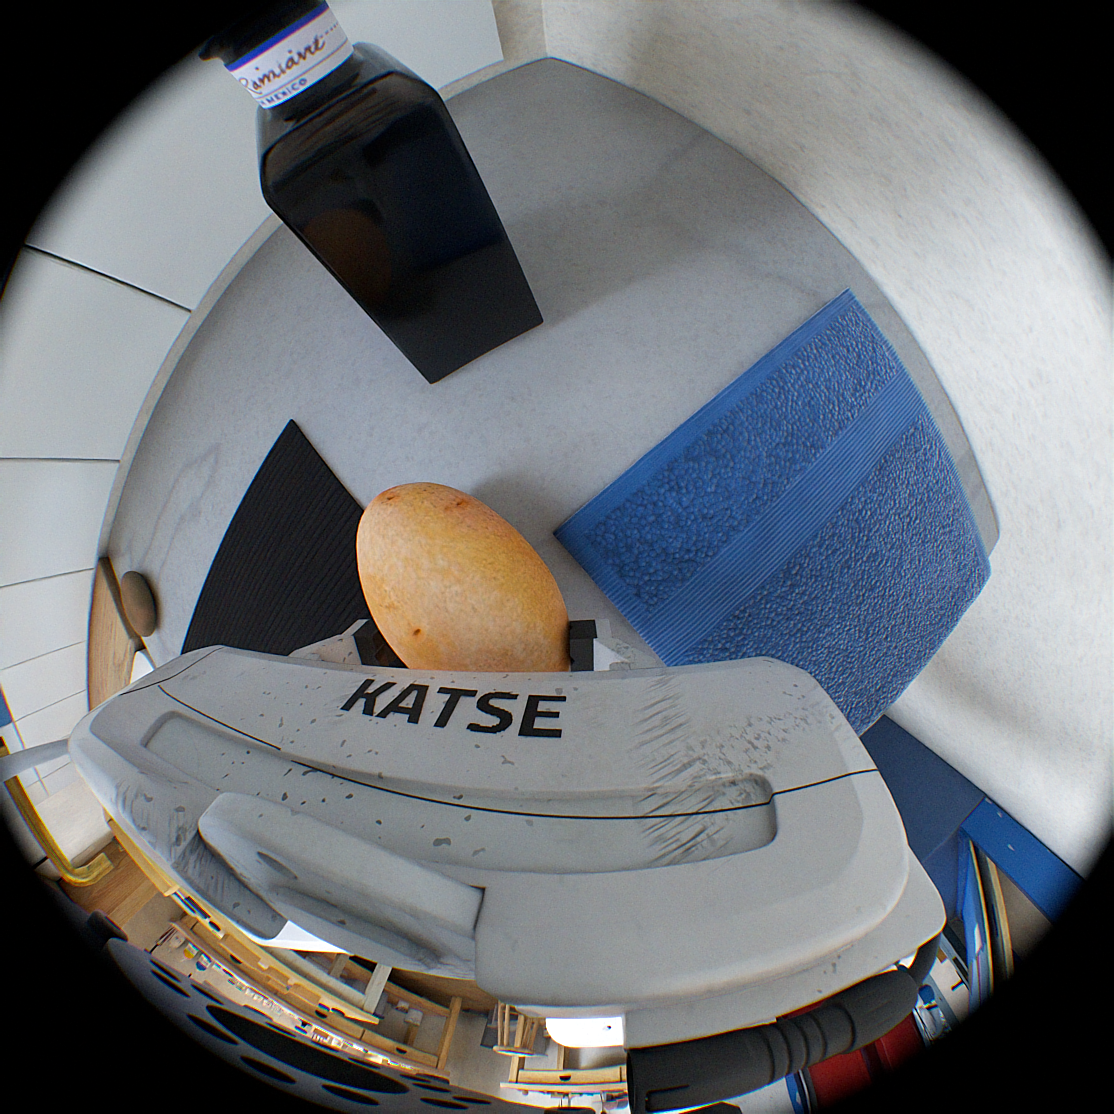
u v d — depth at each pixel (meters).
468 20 0.063
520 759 0.059
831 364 0.139
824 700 0.064
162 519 0.178
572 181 0.139
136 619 0.168
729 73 0.076
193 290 0.129
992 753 0.216
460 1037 1.351
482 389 0.157
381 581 0.104
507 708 0.074
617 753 0.060
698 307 0.146
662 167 0.134
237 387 0.162
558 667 0.125
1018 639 0.151
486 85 0.126
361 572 0.109
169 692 0.061
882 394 0.139
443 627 0.105
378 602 0.107
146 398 0.157
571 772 0.056
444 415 0.159
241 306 0.156
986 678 0.209
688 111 0.121
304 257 0.150
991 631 0.187
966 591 0.145
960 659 0.250
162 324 0.125
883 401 0.139
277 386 0.161
